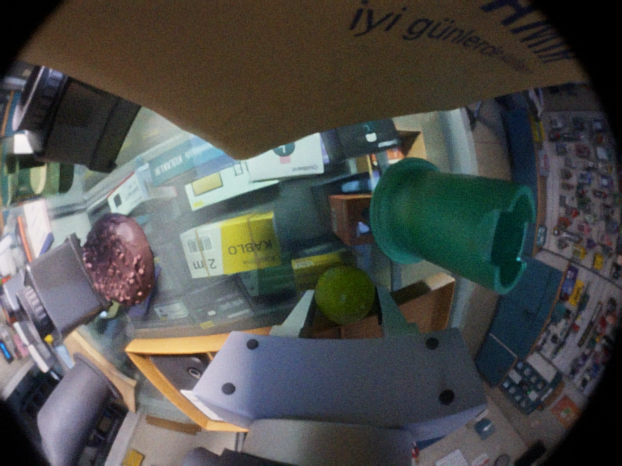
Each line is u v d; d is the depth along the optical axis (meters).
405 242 0.122
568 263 0.526
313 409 0.051
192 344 0.147
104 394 0.141
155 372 0.166
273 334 0.104
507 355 1.183
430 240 0.093
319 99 0.062
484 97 0.069
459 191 0.074
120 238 0.113
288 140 0.112
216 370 0.072
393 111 0.103
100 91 0.056
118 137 0.098
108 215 0.116
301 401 0.055
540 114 0.281
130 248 0.118
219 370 0.072
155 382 0.157
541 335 0.711
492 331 1.566
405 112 0.108
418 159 0.129
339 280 0.118
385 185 0.132
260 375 0.069
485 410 1.157
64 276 0.089
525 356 0.862
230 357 0.080
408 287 0.158
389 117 0.116
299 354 0.078
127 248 0.116
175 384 0.164
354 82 0.052
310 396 0.057
